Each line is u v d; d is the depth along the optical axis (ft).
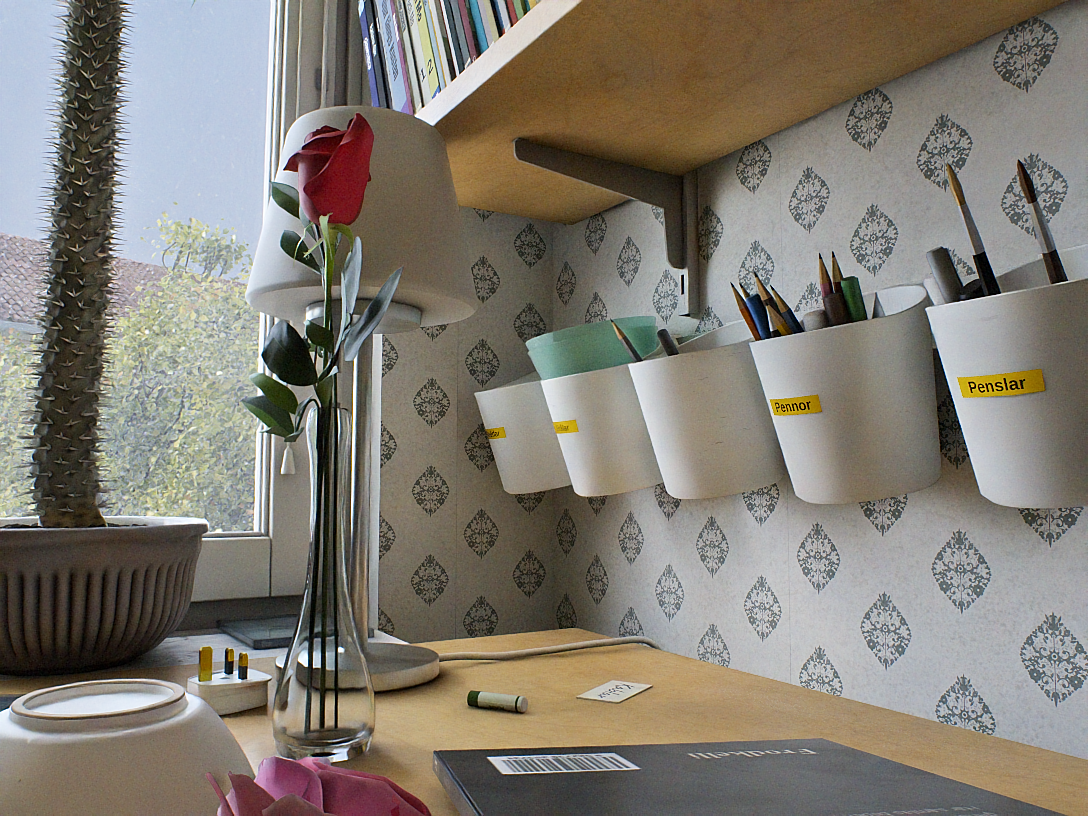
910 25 1.910
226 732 1.226
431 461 3.324
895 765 1.413
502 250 3.547
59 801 1.010
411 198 2.217
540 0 2.092
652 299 3.072
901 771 1.368
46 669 2.311
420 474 3.298
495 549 3.434
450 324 3.406
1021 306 1.485
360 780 0.753
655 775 1.323
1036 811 1.126
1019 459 1.554
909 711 2.118
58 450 2.500
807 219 2.472
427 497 3.305
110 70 2.734
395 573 3.220
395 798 0.744
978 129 2.028
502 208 3.234
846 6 1.836
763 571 2.559
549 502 3.573
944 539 2.060
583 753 1.483
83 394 2.549
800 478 2.018
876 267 2.262
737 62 2.092
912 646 2.120
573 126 2.479
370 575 3.257
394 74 2.881
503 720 1.906
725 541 2.702
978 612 1.977
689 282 2.840
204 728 1.174
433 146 2.331
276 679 2.222
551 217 3.345
